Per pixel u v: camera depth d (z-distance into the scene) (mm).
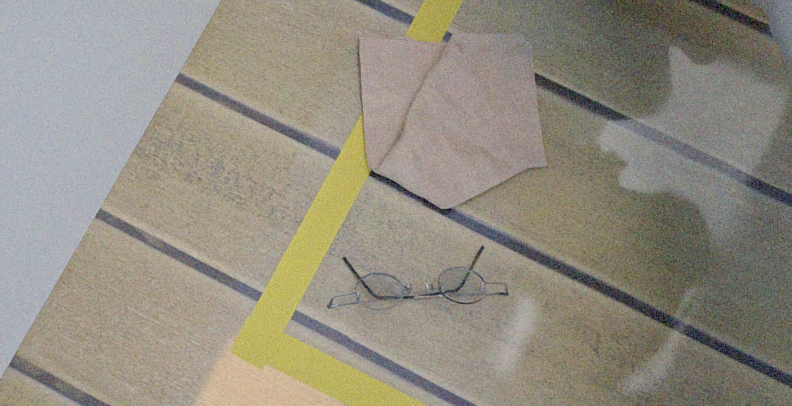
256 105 1004
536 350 944
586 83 1005
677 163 985
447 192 969
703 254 964
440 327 950
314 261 966
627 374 938
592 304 954
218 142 995
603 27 1019
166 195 983
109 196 983
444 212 976
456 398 934
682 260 963
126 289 961
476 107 996
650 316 950
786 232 968
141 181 986
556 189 980
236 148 993
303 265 965
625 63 1010
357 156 990
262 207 979
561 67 1010
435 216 975
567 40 1016
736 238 967
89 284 963
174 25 915
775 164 984
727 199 976
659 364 940
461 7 1026
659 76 1006
